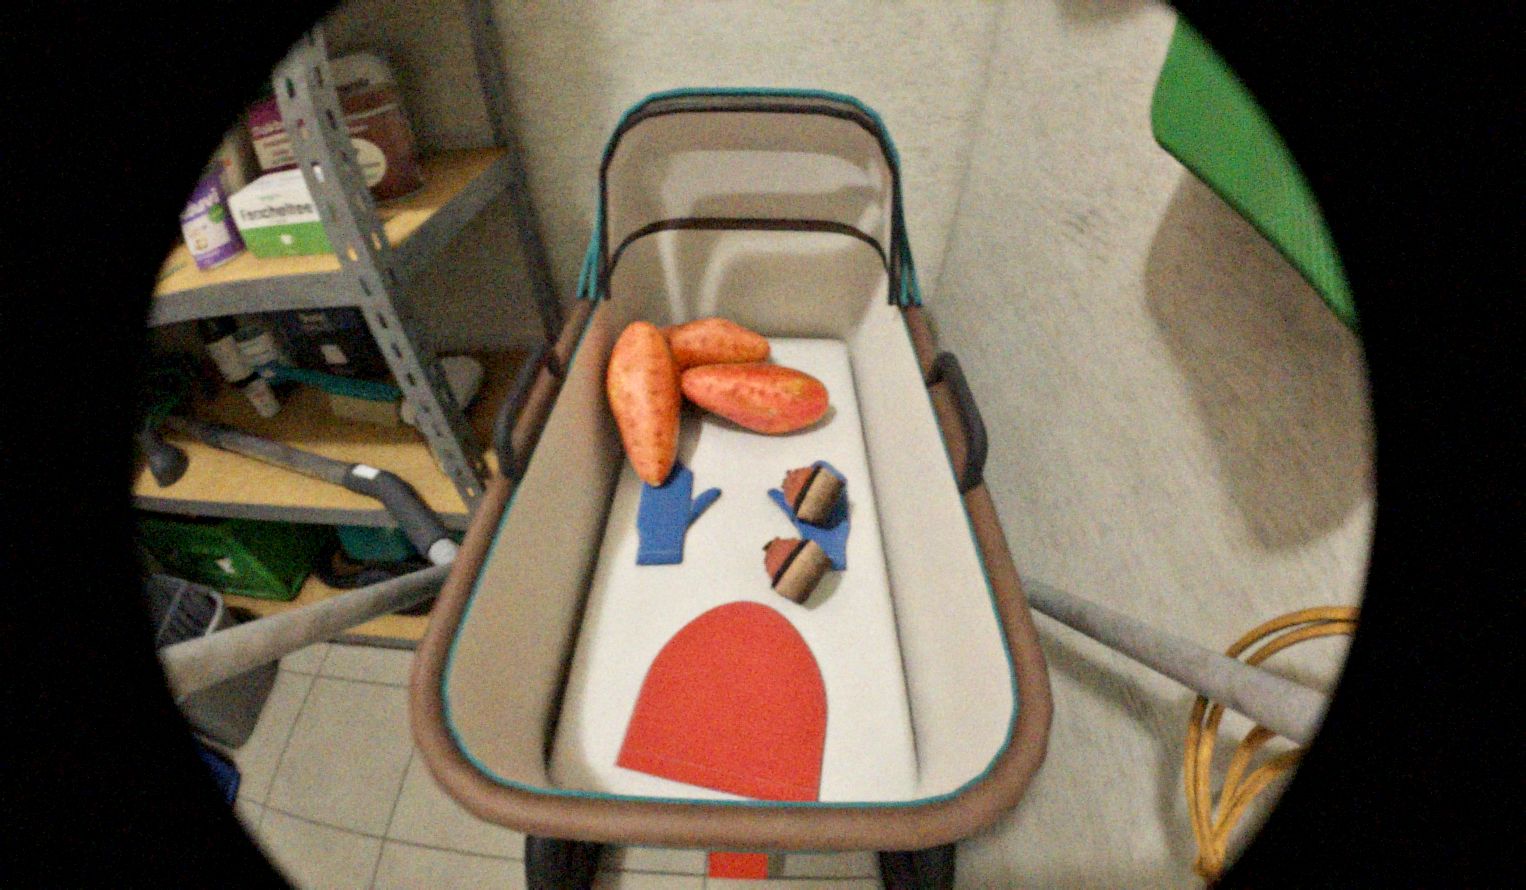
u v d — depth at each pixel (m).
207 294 0.486
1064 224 0.518
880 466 0.672
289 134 0.379
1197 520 0.346
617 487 0.661
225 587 1.084
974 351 0.762
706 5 0.645
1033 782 0.545
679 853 0.894
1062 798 0.486
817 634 0.524
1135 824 0.376
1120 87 0.408
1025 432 0.608
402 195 0.600
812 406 0.689
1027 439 0.603
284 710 1.025
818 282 0.838
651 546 0.582
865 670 0.499
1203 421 0.342
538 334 1.023
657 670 0.490
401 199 0.601
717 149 0.672
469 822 0.911
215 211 0.473
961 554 0.419
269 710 1.020
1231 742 0.294
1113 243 0.440
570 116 0.747
